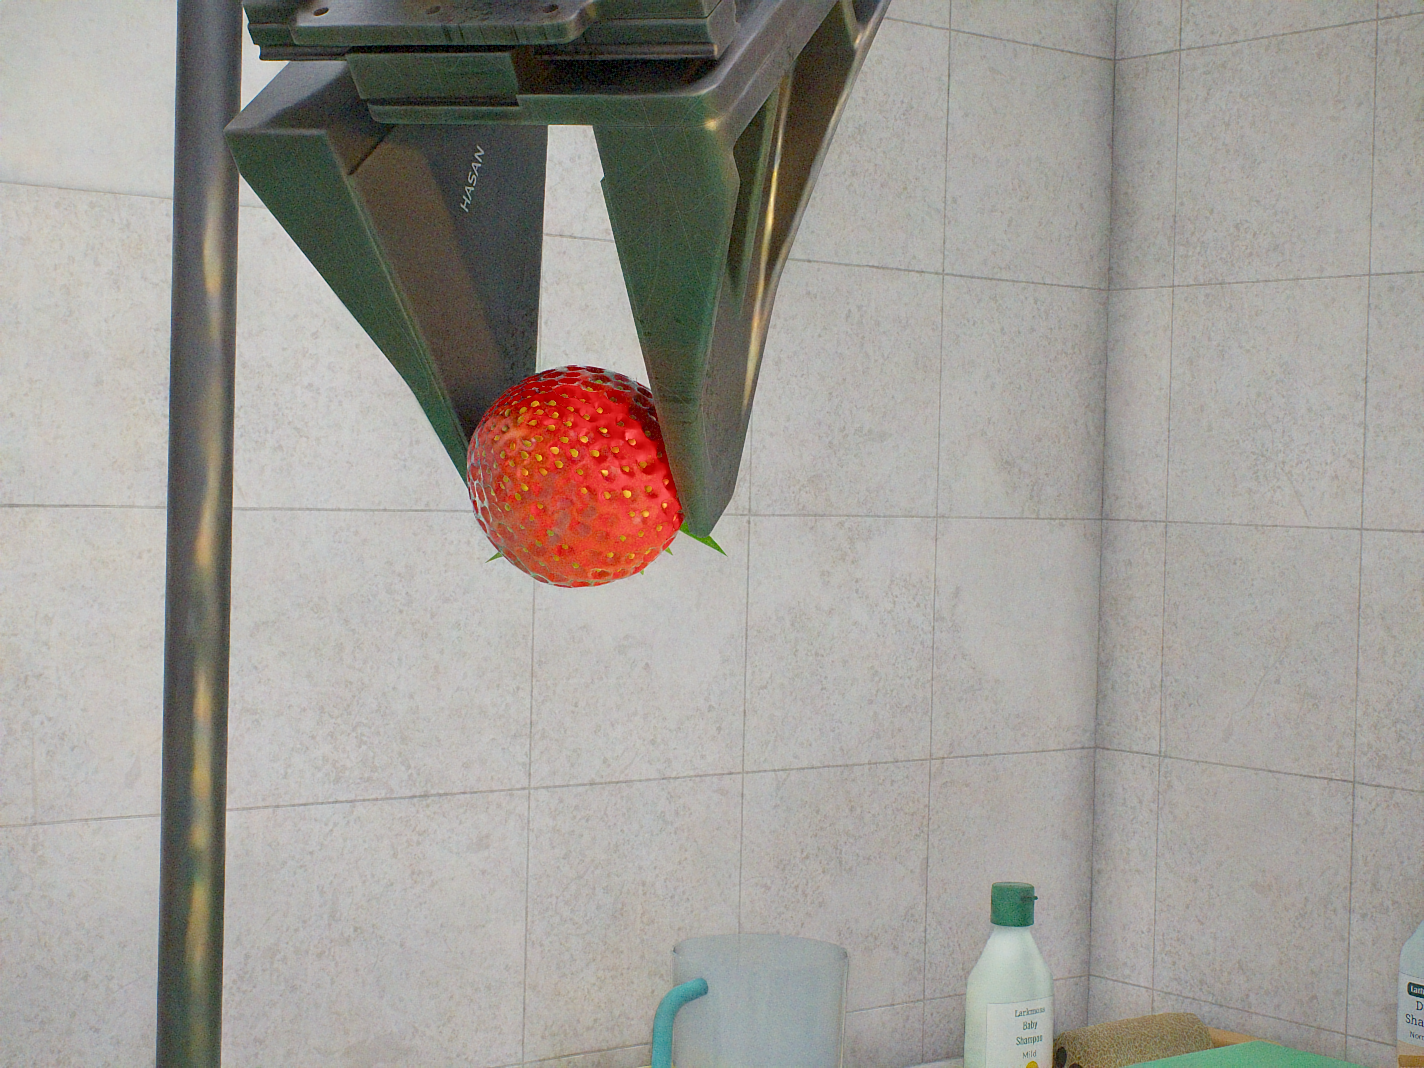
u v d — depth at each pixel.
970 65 2.025
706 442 0.393
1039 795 2.105
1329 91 1.956
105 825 1.569
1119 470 2.128
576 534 0.392
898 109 1.977
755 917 1.910
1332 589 1.951
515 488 0.386
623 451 0.392
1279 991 1.990
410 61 0.362
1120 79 2.129
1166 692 2.085
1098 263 2.129
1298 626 1.977
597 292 1.796
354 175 0.382
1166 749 2.084
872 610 1.977
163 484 1.586
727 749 1.887
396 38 0.359
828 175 1.932
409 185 0.395
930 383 2.009
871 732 1.981
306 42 0.367
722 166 0.351
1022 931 1.783
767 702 1.911
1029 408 2.082
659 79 0.350
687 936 1.869
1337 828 1.946
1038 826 2.106
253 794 1.634
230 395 0.681
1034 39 2.071
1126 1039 1.851
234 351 0.682
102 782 1.566
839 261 1.943
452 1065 1.739
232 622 1.620
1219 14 2.044
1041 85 2.078
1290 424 1.984
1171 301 2.083
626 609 1.822
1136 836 2.110
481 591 1.742
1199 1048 1.882
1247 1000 2.015
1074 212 2.109
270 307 1.630
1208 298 2.052
